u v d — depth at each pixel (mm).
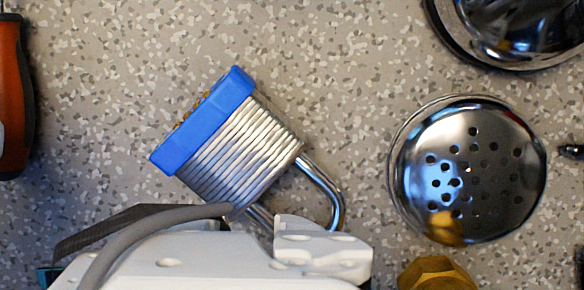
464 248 308
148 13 287
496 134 276
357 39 288
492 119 276
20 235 310
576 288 312
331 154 300
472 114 276
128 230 122
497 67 278
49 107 297
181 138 265
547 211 304
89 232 146
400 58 290
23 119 278
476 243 289
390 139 298
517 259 309
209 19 288
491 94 293
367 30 287
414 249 309
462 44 266
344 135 298
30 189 305
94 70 293
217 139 268
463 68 290
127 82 294
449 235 287
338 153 300
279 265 119
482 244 290
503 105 279
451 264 297
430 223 286
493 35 250
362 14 286
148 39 290
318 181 285
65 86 295
